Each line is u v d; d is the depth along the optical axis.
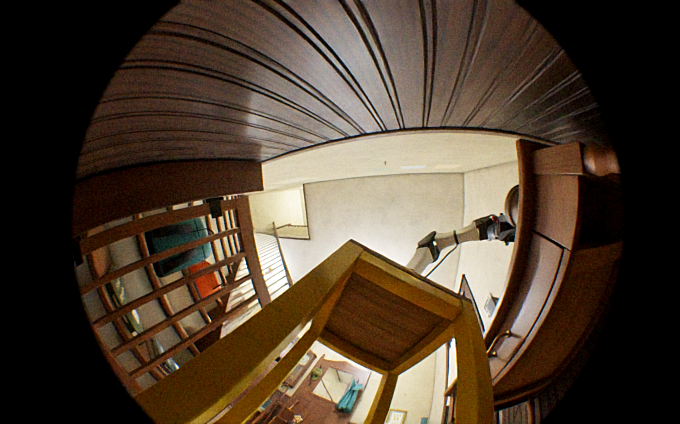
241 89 0.135
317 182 2.566
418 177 1.984
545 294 0.115
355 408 1.419
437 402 1.093
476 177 1.316
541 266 0.142
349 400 1.482
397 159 0.915
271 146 0.414
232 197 2.150
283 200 5.112
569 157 0.062
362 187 2.307
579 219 0.062
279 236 3.169
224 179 0.413
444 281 2.114
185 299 0.585
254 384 1.703
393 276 0.270
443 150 0.628
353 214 2.451
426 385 1.606
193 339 0.270
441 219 1.978
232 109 0.173
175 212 0.283
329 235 2.693
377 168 1.365
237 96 0.146
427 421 0.955
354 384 1.770
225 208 0.440
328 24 0.069
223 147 0.315
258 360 0.087
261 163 0.547
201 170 0.336
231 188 0.440
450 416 0.216
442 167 1.297
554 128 0.118
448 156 0.762
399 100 0.219
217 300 0.954
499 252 0.869
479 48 0.063
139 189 0.166
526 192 0.178
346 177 2.241
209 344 0.579
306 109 0.239
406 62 0.121
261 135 0.312
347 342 0.404
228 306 0.983
